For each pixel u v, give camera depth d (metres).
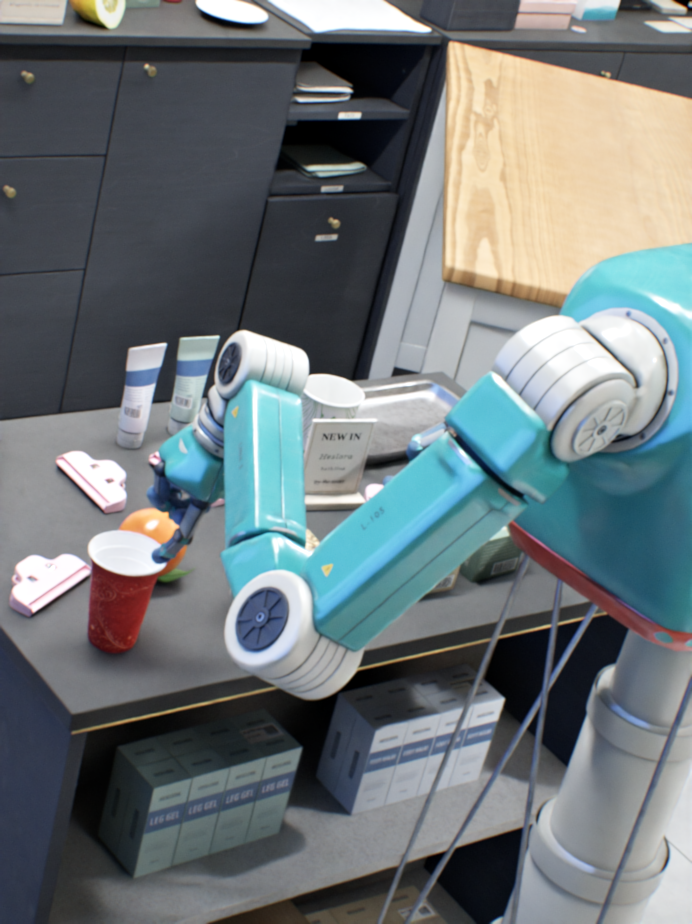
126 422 2.343
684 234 3.220
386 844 2.379
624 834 1.956
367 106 4.028
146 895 2.201
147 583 1.937
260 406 1.767
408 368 4.238
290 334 4.175
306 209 4.015
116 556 1.985
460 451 1.575
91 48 3.491
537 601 2.263
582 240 3.080
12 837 2.040
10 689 2.001
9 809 2.037
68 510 2.203
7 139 3.488
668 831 3.277
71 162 3.594
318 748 2.521
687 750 1.910
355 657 1.654
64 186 3.613
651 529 1.638
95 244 3.725
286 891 2.269
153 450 2.372
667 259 1.691
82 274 3.744
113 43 3.486
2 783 2.043
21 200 3.574
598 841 1.966
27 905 2.031
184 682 1.962
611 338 1.590
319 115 3.929
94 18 3.478
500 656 2.695
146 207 3.750
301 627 1.606
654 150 3.602
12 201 3.563
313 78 3.996
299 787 2.440
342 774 2.417
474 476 1.564
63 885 2.184
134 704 1.918
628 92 3.916
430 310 4.177
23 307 3.703
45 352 3.791
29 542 2.126
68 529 2.168
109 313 3.833
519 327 2.909
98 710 1.893
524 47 4.108
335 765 2.427
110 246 3.749
